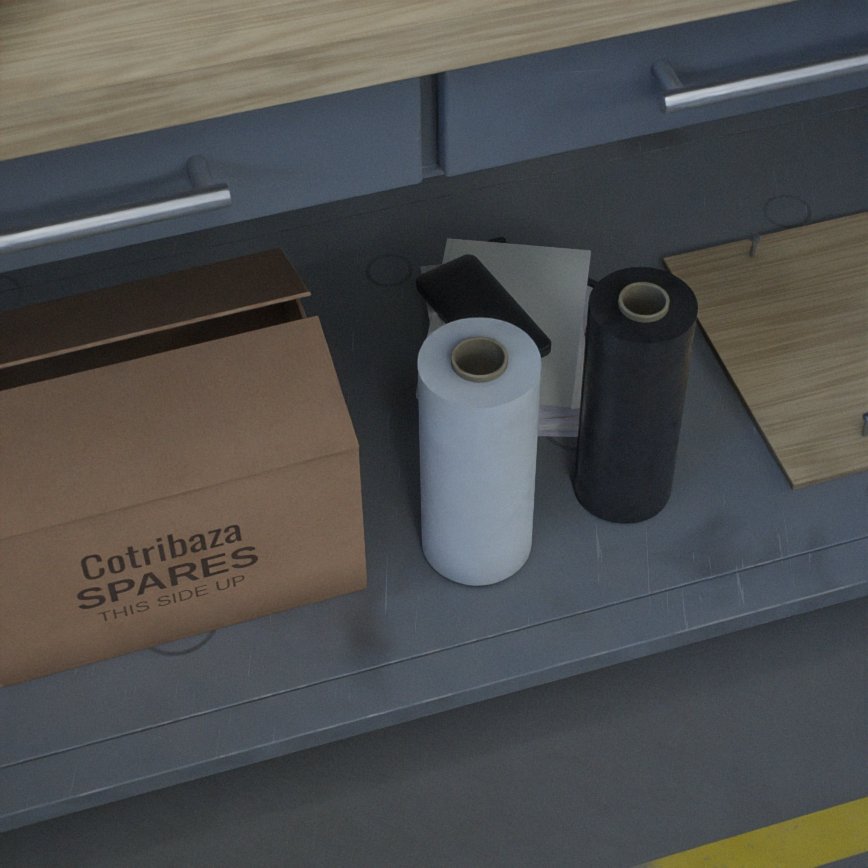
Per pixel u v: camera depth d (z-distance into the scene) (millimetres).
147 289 1521
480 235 1872
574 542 1603
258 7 937
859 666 1726
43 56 911
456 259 1762
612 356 1453
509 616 1550
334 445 1416
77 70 903
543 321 1727
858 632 1752
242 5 938
